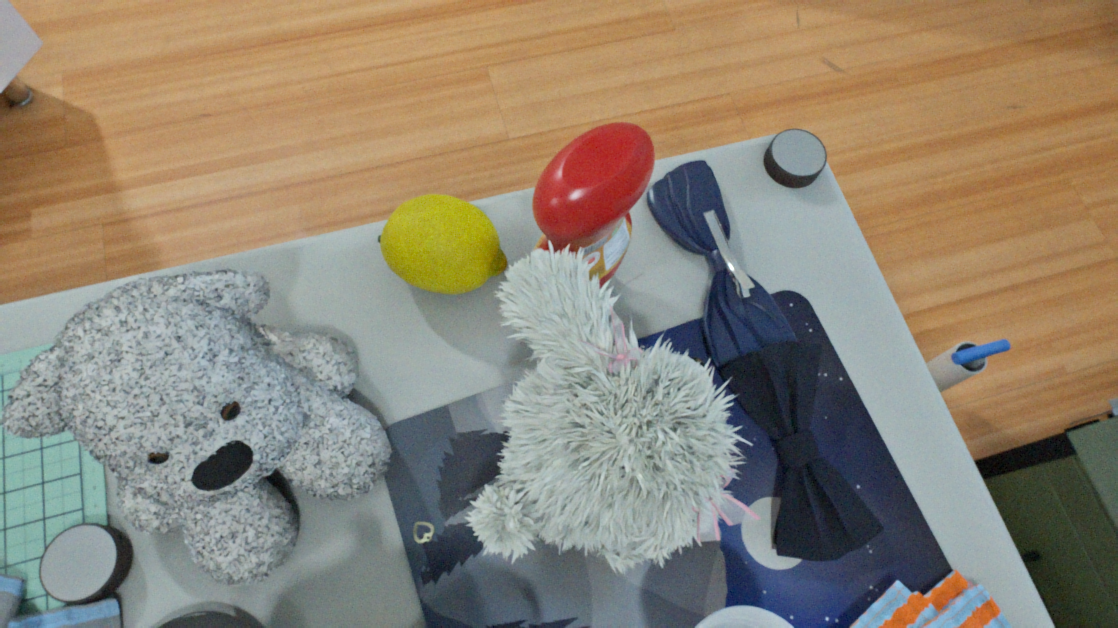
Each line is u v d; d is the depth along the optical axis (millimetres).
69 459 532
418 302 595
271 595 508
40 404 385
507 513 472
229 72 1561
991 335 1425
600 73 1611
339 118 1532
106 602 492
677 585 522
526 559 523
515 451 490
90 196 1435
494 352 583
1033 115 1631
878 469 561
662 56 1638
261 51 1586
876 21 1710
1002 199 1543
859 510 529
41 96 1514
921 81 1650
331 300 592
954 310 1441
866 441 569
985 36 1710
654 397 334
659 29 1666
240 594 507
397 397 565
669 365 340
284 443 433
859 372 592
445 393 568
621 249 542
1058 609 1090
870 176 1548
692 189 627
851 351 599
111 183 1448
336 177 1479
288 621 503
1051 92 1658
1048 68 1684
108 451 377
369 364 574
